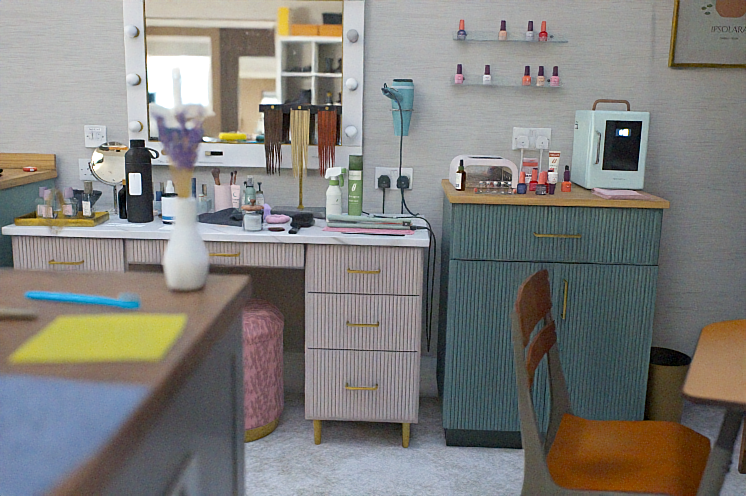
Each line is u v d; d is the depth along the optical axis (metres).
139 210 2.511
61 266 2.425
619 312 2.408
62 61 2.813
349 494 2.256
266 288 2.903
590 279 2.389
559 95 2.772
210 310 1.038
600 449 1.726
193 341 0.907
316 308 2.420
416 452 2.534
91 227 2.424
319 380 2.469
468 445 2.581
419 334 2.444
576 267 2.383
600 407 2.475
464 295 2.415
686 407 2.961
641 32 2.717
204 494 1.033
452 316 2.430
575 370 2.451
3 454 0.614
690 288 2.900
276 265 2.396
